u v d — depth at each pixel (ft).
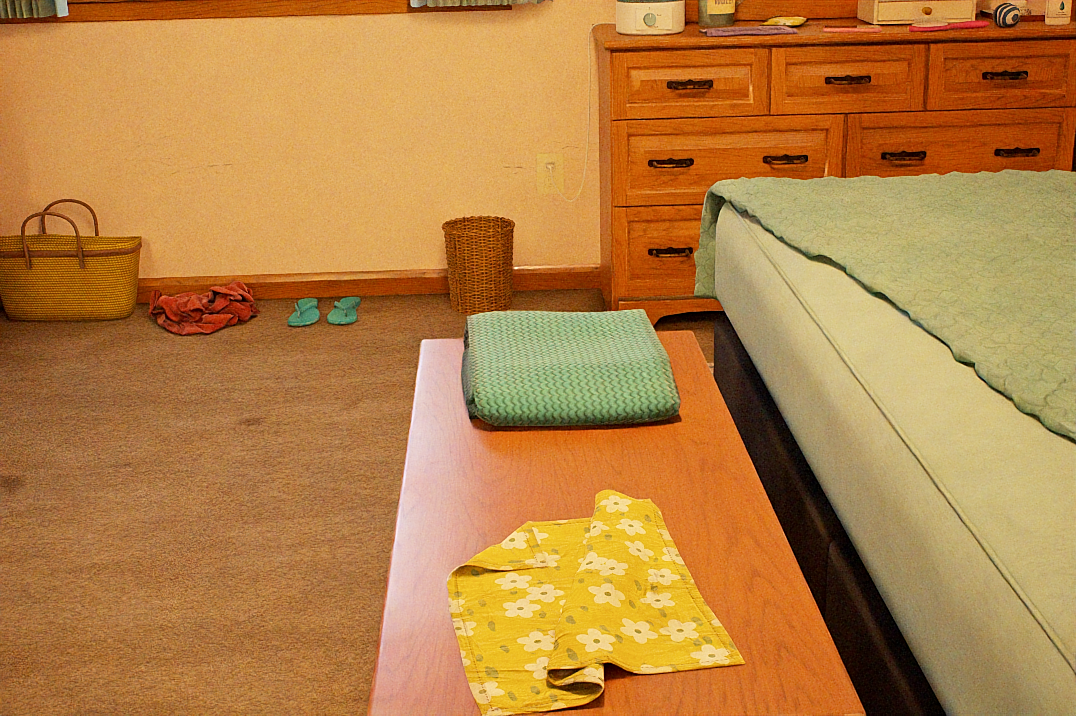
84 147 13.700
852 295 6.247
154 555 8.788
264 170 13.836
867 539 5.082
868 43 12.246
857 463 5.189
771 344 6.781
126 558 8.758
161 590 8.347
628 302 12.872
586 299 13.913
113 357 12.535
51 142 13.673
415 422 6.332
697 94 12.279
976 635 3.922
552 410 6.179
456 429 6.239
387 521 9.176
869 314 5.973
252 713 7.081
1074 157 13.460
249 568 8.590
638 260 12.733
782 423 7.095
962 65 12.284
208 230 14.006
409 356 12.366
